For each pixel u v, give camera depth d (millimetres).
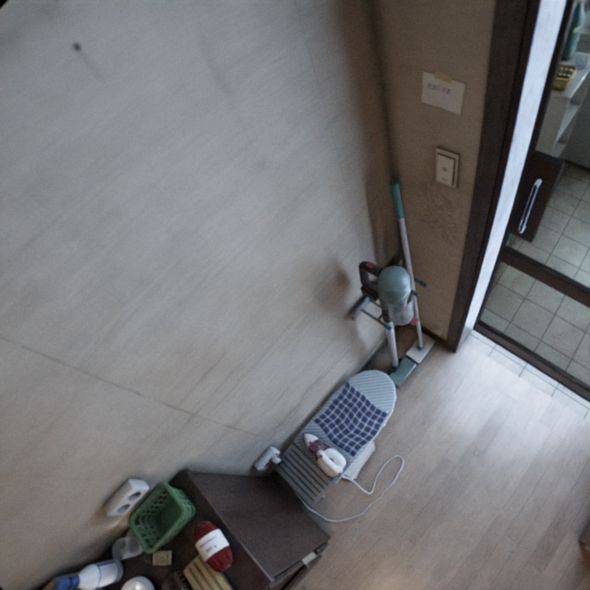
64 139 397
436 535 1385
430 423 1654
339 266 1114
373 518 1495
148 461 887
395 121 873
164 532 931
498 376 1674
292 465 1528
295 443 1578
